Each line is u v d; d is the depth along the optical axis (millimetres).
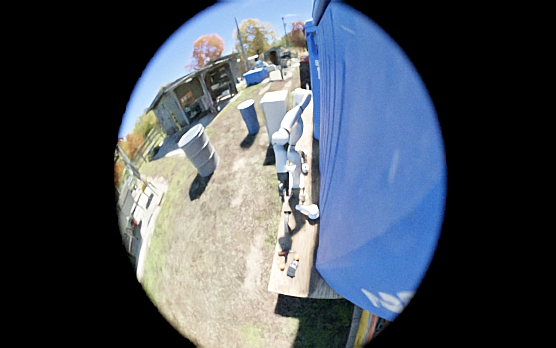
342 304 863
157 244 1561
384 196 84
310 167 1268
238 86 7756
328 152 491
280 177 690
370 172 117
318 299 965
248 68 9110
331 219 357
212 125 3941
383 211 84
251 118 2578
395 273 60
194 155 1967
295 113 649
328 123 468
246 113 2458
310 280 704
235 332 784
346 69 154
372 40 51
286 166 679
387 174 81
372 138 108
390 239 66
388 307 74
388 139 76
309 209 927
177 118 4836
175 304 891
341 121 265
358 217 146
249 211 1753
